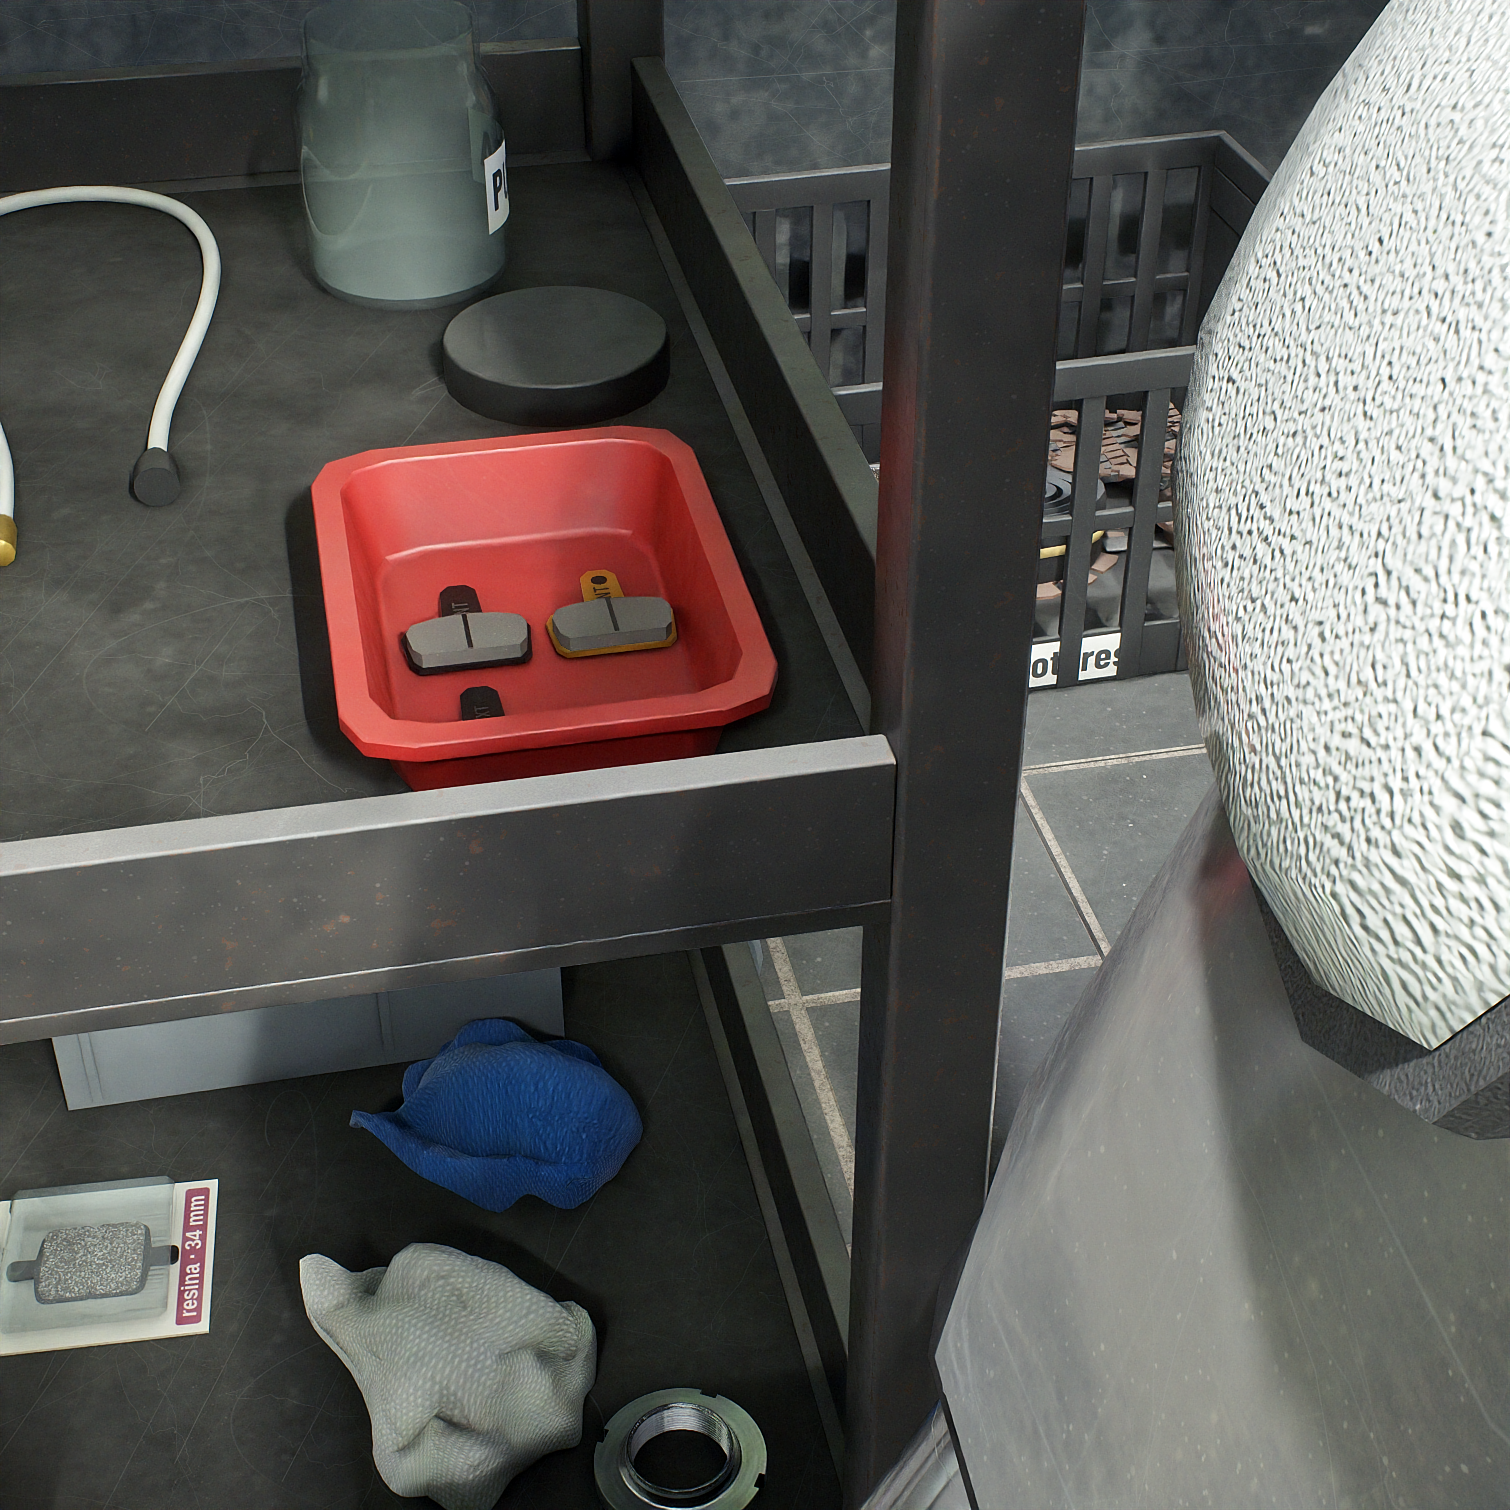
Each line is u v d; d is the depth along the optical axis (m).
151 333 0.814
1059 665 1.415
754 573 0.687
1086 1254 0.274
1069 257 1.640
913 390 0.491
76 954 0.528
